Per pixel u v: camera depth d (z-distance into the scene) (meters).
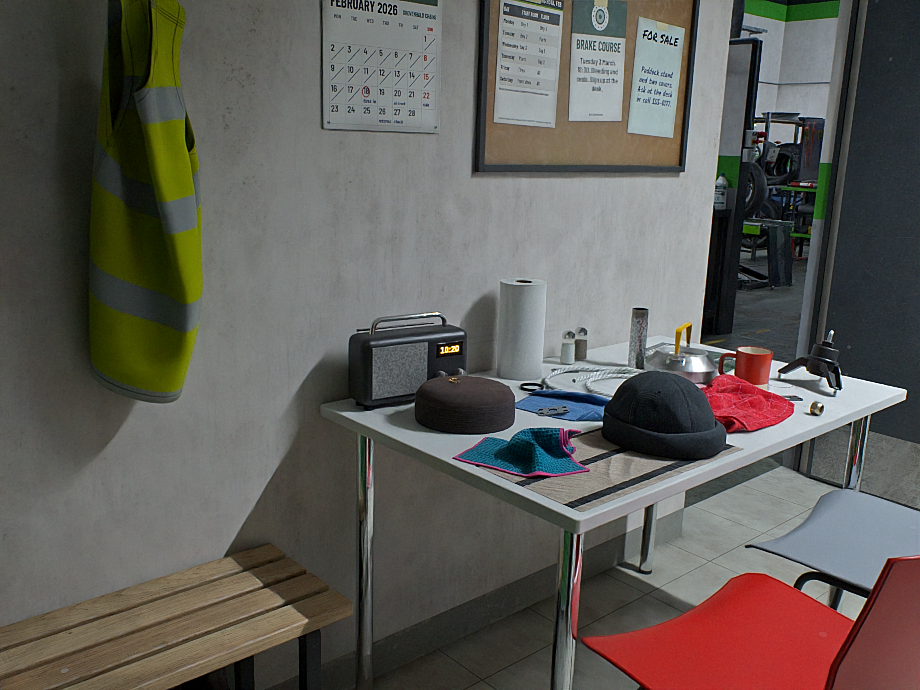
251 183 1.622
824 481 3.406
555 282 2.245
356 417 1.730
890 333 3.139
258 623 1.494
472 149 1.968
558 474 1.452
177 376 1.455
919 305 3.051
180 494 1.649
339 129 1.726
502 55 1.964
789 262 8.242
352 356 1.767
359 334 1.769
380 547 2.018
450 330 1.841
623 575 2.627
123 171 1.386
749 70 5.690
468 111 1.939
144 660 1.379
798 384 2.078
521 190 2.098
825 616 1.534
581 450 1.578
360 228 1.806
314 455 1.840
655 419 1.552
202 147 1.545
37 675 1.333
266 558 1.725
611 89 2.234
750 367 1.973
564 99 2.128
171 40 1.364
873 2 3.035
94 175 1.351
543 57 2.051
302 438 1.811
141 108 1.290
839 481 3.357
